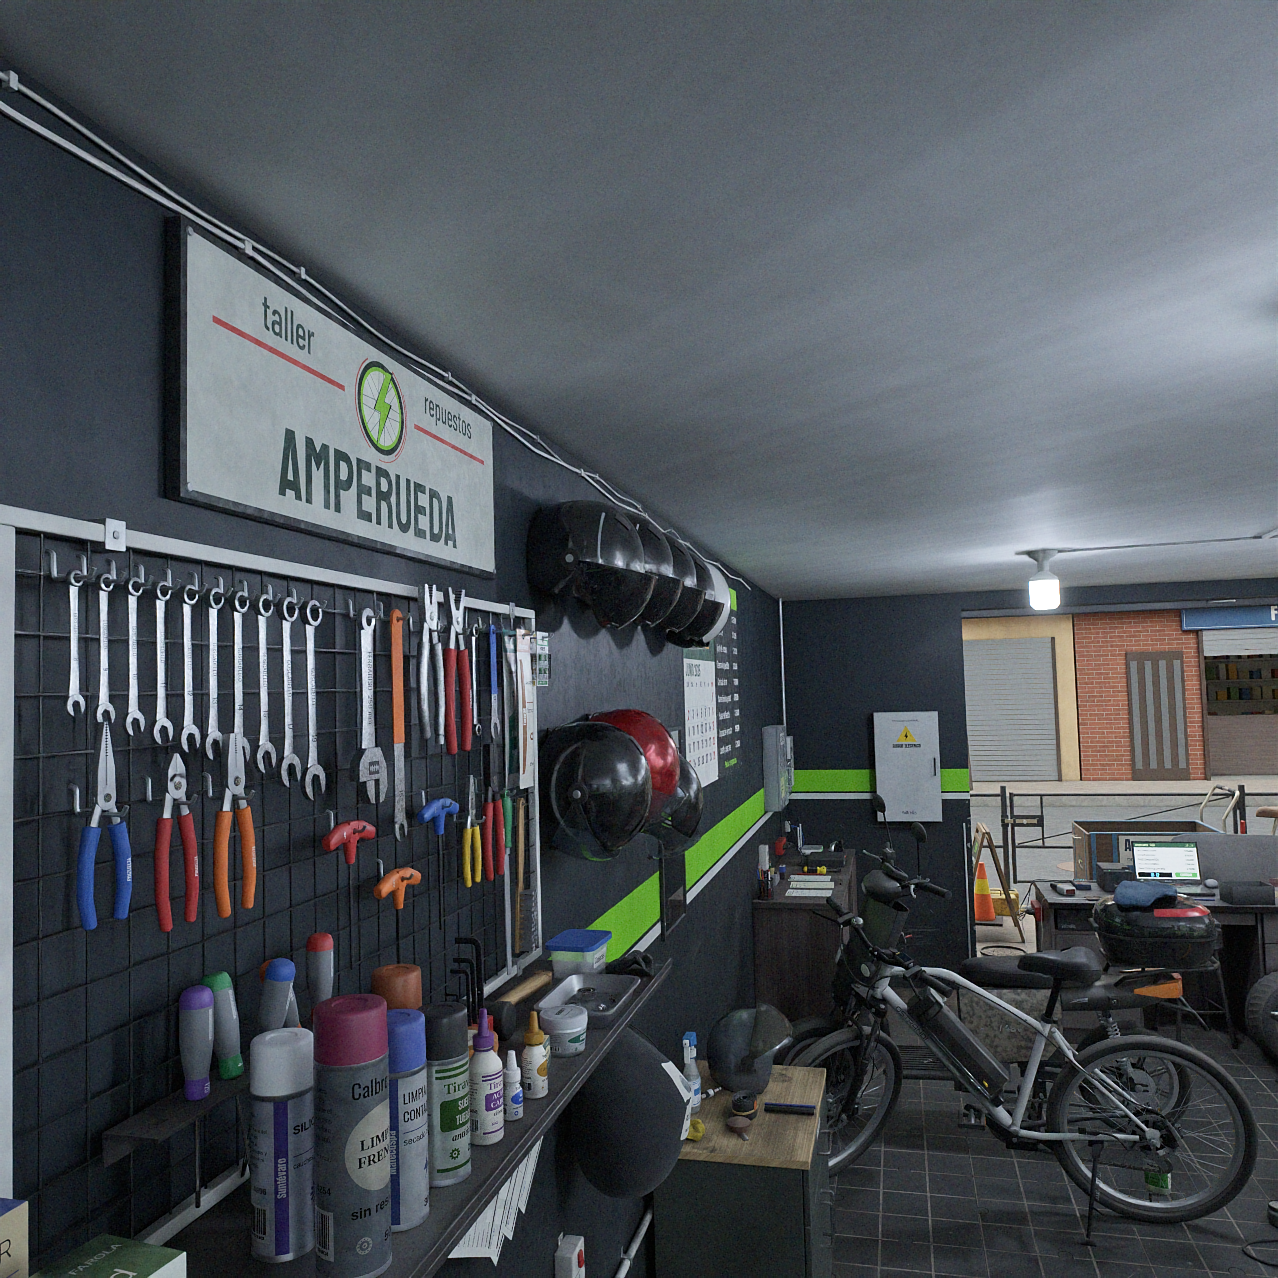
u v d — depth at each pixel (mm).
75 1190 846
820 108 930
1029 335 1563
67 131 884
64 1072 840
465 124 941
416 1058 974
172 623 991
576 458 2308
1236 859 5486
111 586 857
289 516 1162
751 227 1170
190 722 949
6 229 818
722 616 3039
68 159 884
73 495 876
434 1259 901
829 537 3658
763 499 2879
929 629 6126
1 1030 759
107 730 838
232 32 800
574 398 1835
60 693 833
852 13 799
